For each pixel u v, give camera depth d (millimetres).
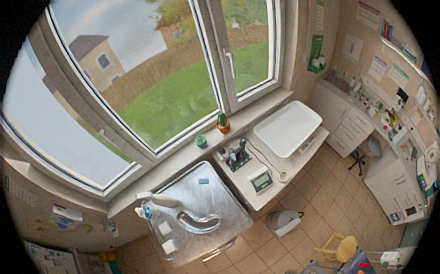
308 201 1228
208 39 427
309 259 809
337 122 1159
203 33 410
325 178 1310
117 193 677
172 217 612
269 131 823
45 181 181
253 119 821
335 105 1072
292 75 803
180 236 553
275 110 974
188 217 609
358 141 943
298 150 742
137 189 685
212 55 496
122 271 902
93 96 297
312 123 788
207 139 797
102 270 660
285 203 1297
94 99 305
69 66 152
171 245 500
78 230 440
